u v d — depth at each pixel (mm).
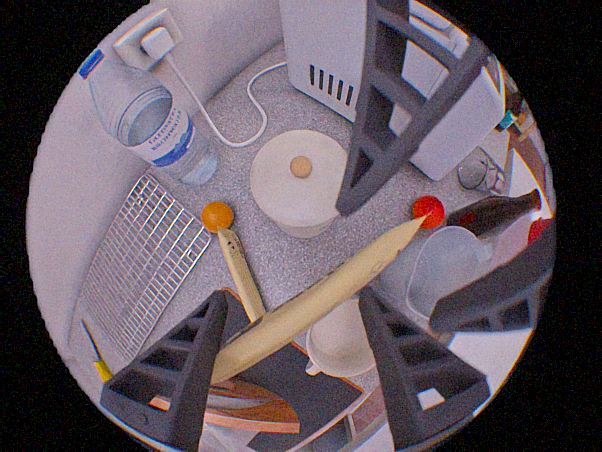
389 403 63
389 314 89
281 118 407
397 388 60
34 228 186
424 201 325
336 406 323
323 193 232
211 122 385
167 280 363
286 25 252
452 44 127
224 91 427
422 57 172
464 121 204
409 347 74
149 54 200
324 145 241
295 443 312
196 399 62
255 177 242
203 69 354
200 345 76
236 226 382
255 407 256
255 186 241
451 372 60
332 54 262
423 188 371
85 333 358
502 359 299
